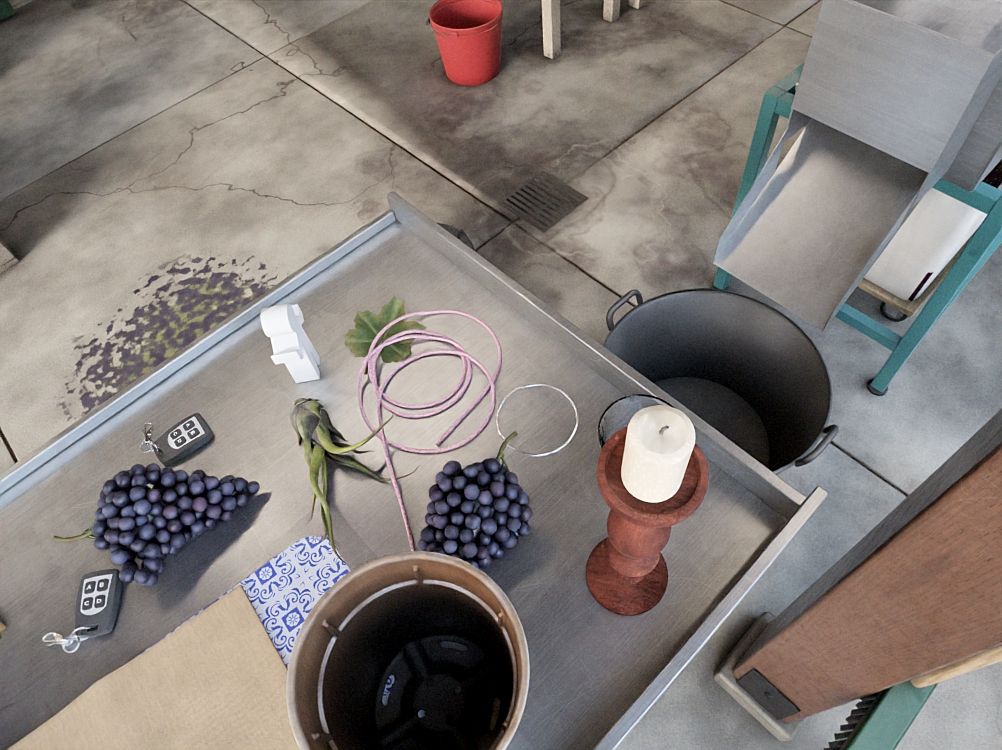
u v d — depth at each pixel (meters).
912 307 1.675
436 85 2.588
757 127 1.457
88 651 0.611
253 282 2.071
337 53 2.776
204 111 2.616
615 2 2.689
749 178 1.564
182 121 2.590
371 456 0.705
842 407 1.676
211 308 2.023
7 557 0.670
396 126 2.460
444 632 0.592
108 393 1.872
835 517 1.520
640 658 0.575
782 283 1.305
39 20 3.188
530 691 0.567
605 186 2.194
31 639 0.621
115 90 2.761
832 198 1.265
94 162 2.489
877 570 0.698
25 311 2.080
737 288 1.915
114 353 1.954
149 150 2.501
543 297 1.949
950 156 1.120
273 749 0.550
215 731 0.560
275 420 0.739
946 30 0.938
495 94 2.525
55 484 0.714
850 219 1.247
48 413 1.850
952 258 1.755
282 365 0.780
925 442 1.606
